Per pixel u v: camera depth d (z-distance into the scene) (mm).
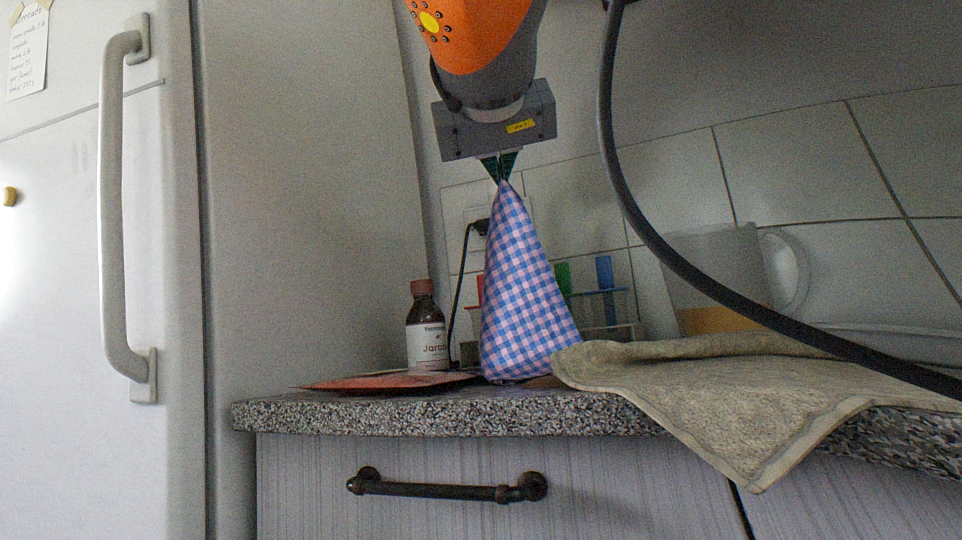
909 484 370
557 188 1029
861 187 731
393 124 1171
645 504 449
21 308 942
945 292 678
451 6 602
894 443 353
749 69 842
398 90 1217
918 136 710
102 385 794
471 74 649
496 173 765
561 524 487
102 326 734
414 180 1171
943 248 684
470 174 1155
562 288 905
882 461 355
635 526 450
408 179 1157
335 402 644
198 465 706
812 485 392
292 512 680
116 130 801
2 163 1056
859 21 764
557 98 1063
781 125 799
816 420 364
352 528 625
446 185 1185
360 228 1019
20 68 1075
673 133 907
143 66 867
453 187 1171
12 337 943
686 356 563
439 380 656
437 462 583
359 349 943
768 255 781
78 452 795
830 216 745
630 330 889
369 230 1035
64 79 985
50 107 995
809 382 412
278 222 897
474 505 545
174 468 691
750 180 814
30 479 847
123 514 719
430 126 1235
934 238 689
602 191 971
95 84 930
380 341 982
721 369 475
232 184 859
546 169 1050
